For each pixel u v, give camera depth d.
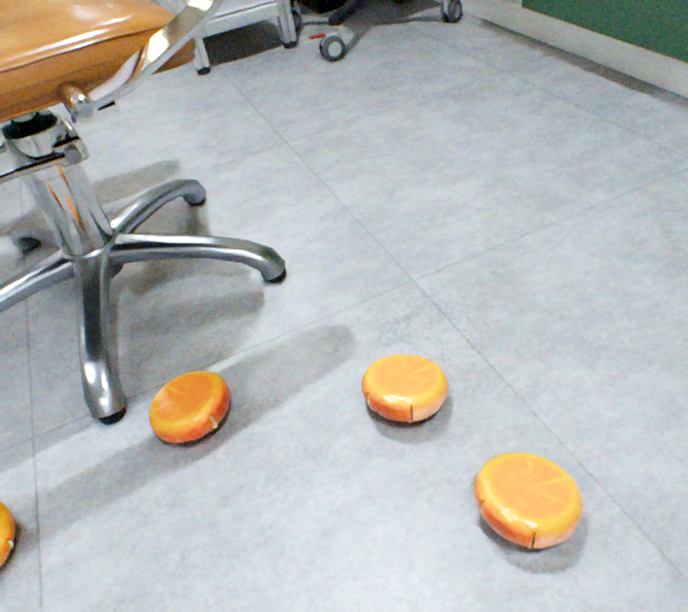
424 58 1.670
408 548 0.639
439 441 0.733
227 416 0.808
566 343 0.822
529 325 0.857
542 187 1.114
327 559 0.643
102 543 0.693
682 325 0.818
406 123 1.386
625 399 0.742
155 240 0.972
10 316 1.042
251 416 0.803
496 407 0.759
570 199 1.073
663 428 0.705
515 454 0.655
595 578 0.591
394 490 0.692
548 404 0.752
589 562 0.603
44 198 0.882
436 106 1.431
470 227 1.051
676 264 0.910
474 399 0.773
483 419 0.748
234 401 0.826
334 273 1.007
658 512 0.632
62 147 0.842
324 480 0.715
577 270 0.930
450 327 0.876
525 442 0.716
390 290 0.955
